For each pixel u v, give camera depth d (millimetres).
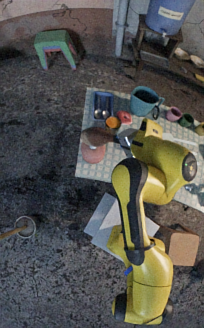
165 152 232
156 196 307
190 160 203
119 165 286
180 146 204
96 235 1022
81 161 728
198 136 435
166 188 291
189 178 234
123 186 298
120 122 503
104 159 694
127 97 454
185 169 218
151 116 483
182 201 677
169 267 346
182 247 1031
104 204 1403
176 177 249
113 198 1354
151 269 349
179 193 662
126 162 271
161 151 239
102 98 497
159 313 389
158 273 347
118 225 948
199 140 447
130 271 622
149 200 327
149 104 358
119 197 329
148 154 280
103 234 1007
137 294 405
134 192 286
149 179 271
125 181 287
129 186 287
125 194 306
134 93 367
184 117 387
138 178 266
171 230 1046
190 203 665
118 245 665
